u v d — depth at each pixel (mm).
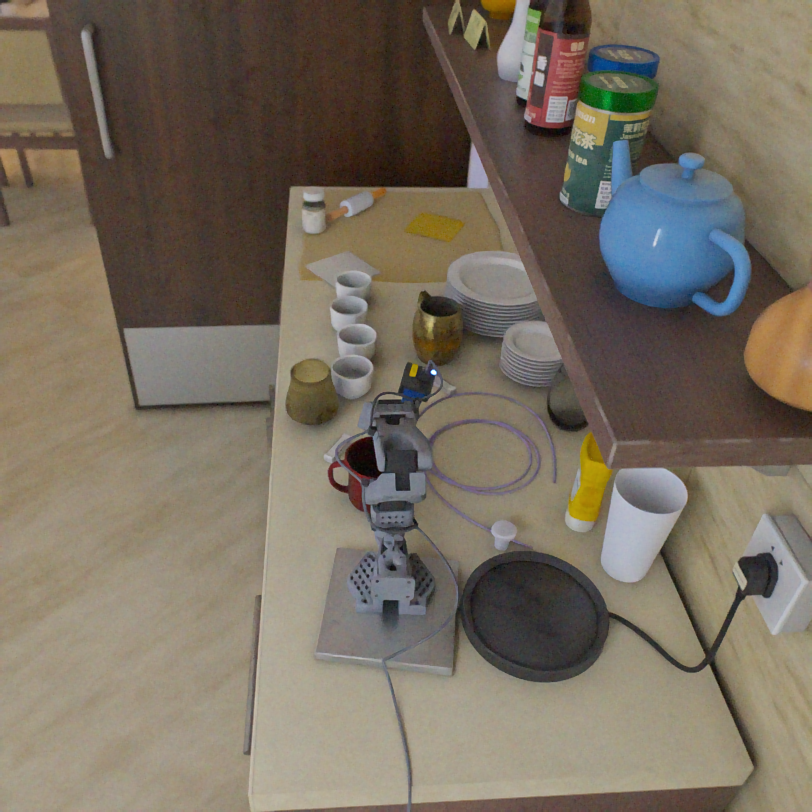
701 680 923
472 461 1203
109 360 2856
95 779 1682
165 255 2283
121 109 2011
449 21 1549
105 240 2234
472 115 1147
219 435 2558
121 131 2046
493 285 1472
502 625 954
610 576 1039
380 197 1937
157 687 1854
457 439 1242
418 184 2225
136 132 2051
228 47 1943
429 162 2187
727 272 710
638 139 843
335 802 826
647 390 641
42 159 4259
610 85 827
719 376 660
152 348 2481
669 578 1040
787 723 802
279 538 1069
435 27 1537
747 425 611
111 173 2113
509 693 901
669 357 680
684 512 1028
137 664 1899
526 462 1206
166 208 2192
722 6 911
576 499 1050
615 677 922
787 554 740
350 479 1092
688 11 996
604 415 615
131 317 2403
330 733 856
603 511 1131
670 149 1053
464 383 1357
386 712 877
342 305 1476
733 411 624
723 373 664
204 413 2642
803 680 773
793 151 777
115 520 2256
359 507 1106
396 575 920
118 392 2713
